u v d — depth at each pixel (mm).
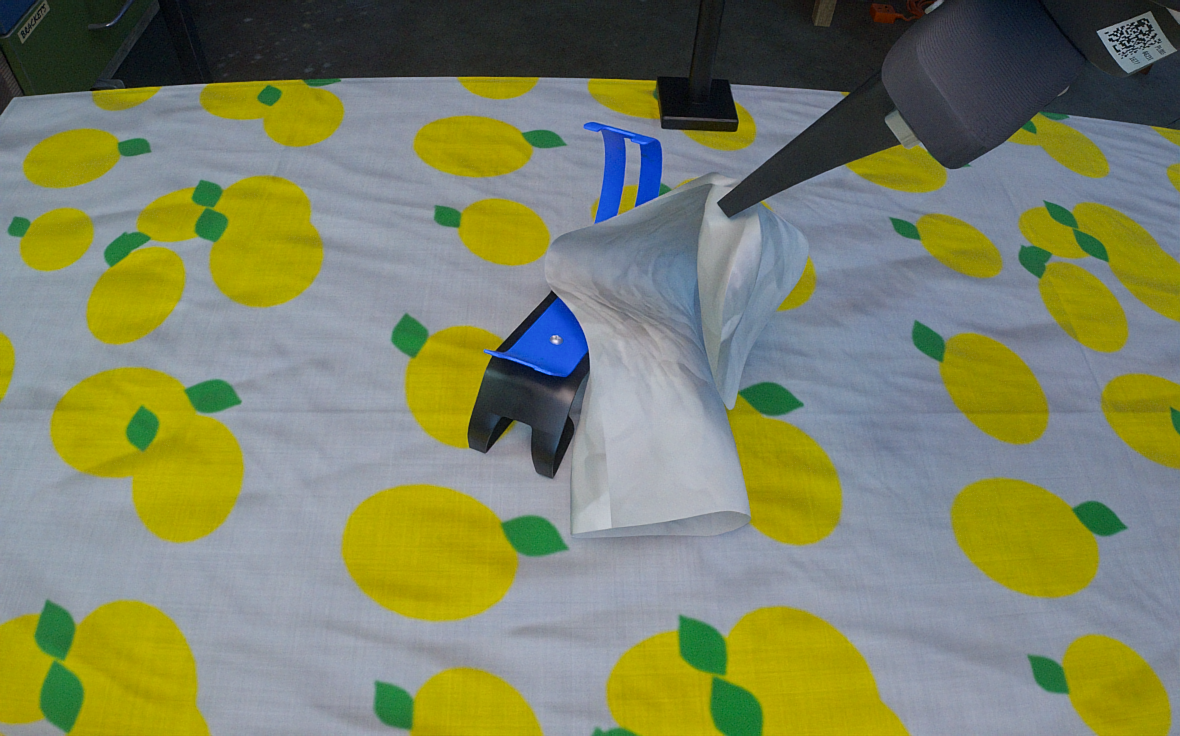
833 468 442
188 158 565
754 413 461
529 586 391
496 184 562
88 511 394
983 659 380
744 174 586
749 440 450
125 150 569
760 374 477
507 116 610
